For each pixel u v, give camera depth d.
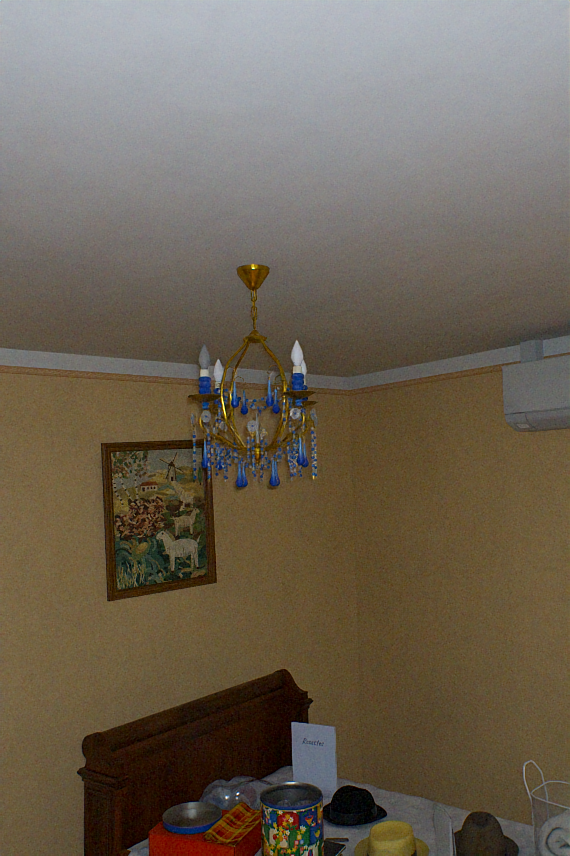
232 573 3.945
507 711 3.604
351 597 4.414
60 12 1.016
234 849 2.638
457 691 3.839
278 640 4.086
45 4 1.000
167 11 1.019
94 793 2.805
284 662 4.098
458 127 1.371
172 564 3.733
